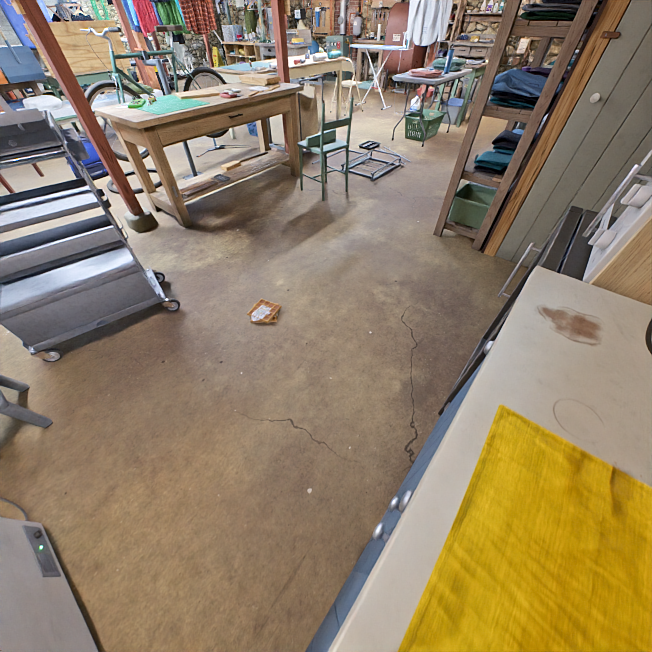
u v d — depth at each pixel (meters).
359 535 1.038
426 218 2.594
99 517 1.082
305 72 3.896
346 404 1.384
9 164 1.283
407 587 0.287
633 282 0.556
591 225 0.688
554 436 0.386
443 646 0.259
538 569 0.294
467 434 0.390
